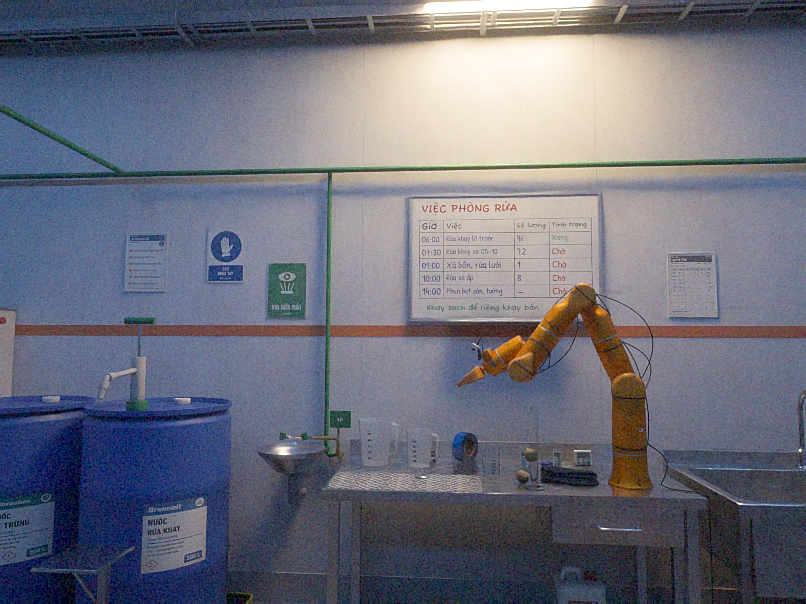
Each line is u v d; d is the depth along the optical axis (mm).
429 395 2702
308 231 2811
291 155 2848
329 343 2737
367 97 2839
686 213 2670
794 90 2672
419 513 2665
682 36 2734
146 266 2861
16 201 2949
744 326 2609
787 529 1864
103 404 2425
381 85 2837
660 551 2566
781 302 2605
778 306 2605
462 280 2715
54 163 2948
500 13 2681
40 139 2965
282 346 2778
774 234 2630
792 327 2592
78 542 2167
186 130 2903
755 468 2422
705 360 2613
